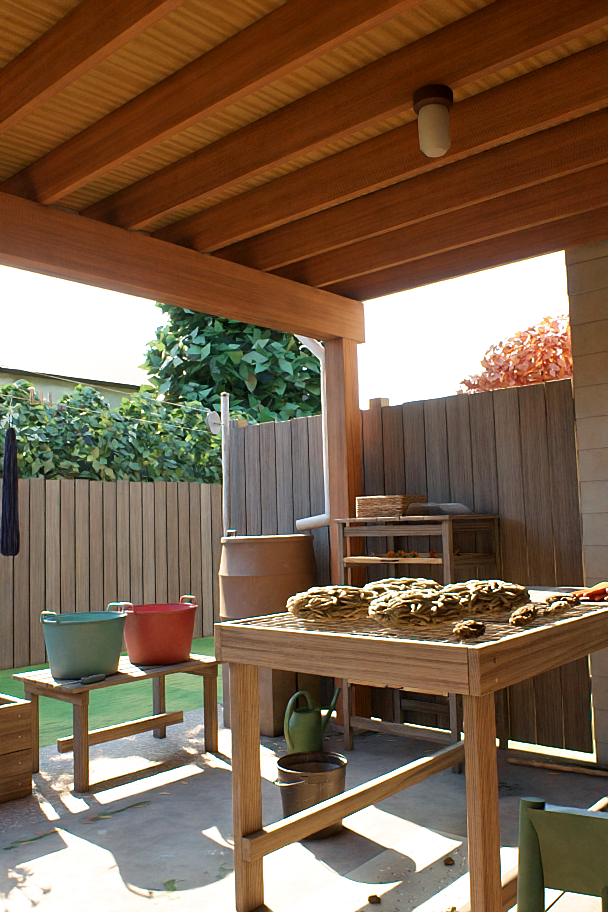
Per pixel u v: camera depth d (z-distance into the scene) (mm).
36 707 3672
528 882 708
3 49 2335
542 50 2115
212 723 3928
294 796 2800
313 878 2474
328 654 2054
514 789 3233
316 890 2390
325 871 2523
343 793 2623
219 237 3537
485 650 1787
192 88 2430
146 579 7669
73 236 3126
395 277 4376
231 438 5310
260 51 2231
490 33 2193
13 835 2876
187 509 8139
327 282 4171
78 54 2125
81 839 2832
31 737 3353
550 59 2481
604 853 687
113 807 3162
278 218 3293
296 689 4347
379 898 2291
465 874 2455
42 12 2172
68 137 2896
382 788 2729
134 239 3357
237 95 2308
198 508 8252
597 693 3550
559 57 2470
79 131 2855
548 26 2075
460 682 1791
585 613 2351
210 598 8264
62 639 3527
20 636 6627
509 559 3908
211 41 2343
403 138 2882
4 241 2896
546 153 2934
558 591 3002
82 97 2626
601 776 3345
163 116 2522
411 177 3342
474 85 2629
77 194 3402
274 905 2300
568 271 3761
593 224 3631
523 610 2139
